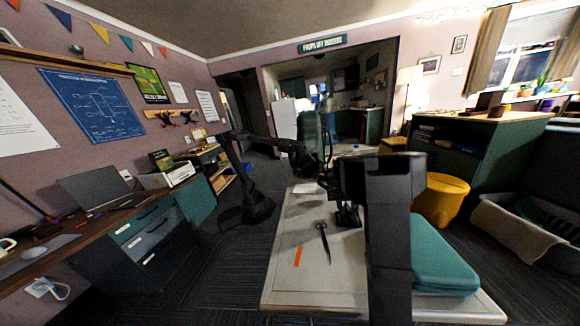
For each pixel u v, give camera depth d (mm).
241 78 4585
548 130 1004
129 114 1500
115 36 1461
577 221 898
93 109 1252
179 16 1560
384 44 2873
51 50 1075
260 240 1388
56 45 1100
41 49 1034
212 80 2936
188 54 2367
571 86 2469
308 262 453
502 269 894
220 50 2487
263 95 2962
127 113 1484
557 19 2182
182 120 2127
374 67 3353
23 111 942
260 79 2846
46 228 904
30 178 940
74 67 1167
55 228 868
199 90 2525
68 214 1039
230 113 4243
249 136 559
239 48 2533
